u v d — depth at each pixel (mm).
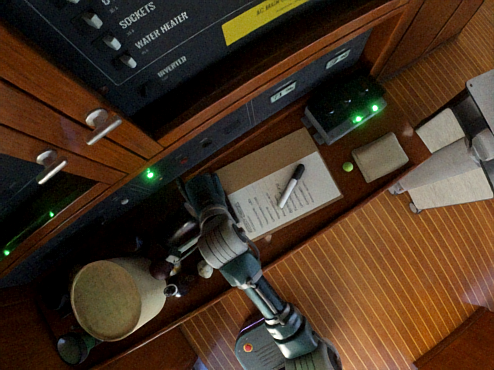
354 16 433
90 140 290
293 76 617
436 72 1668
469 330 1351
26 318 741
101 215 680
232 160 792
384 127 763
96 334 614
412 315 1499
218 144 729
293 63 460
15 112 218
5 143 240
